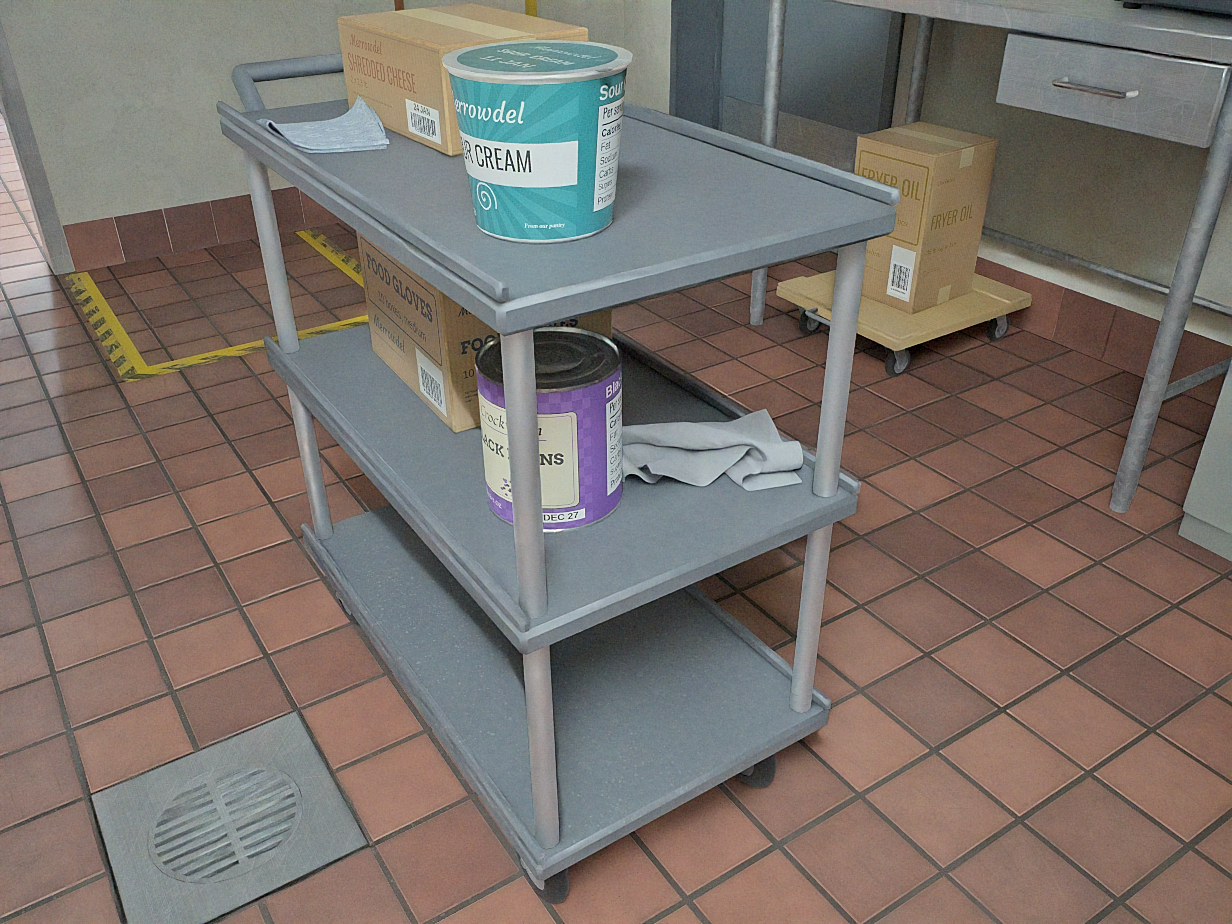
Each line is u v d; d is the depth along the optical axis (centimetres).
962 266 268.0
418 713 165.3
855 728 161.5
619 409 113.4
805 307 274.0
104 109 319.9
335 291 318.4
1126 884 137.4
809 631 131.0
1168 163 243.4
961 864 140.3
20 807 150.0
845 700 166.9
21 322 300.0
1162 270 252.1
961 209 257.5
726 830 145.2
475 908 135.1
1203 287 245.0
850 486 120.4
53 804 150.4
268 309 306.8
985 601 187.7
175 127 333.0
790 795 150.4
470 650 149.3
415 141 126.9
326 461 232.2
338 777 154.2
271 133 123.5
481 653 148.7
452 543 110.4
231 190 350.8
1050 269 277.9
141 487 223.3
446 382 130.9
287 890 137.7
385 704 166.9
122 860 142.1
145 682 171.8
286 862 141.5
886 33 324.1
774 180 111.3
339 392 144.4
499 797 124.2
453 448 130.9
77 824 147.2
